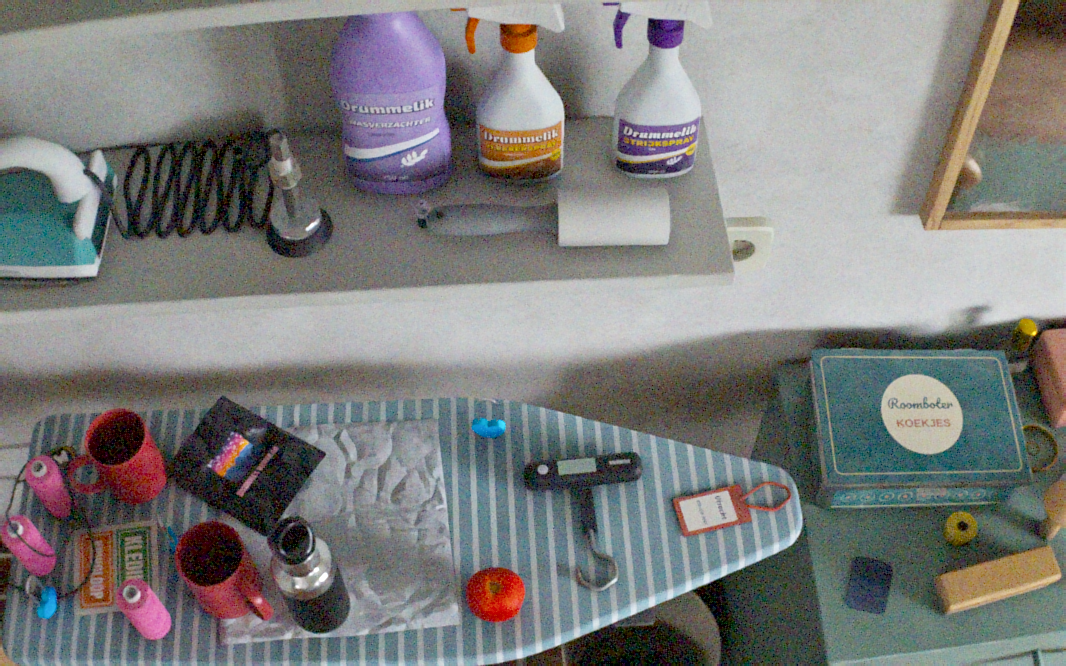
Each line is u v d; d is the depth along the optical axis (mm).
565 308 1459
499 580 1269
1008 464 1383
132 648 1271
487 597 1258
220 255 1086
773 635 1637
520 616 1302
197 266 1079
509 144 1084
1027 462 1384
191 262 1082
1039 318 1538
